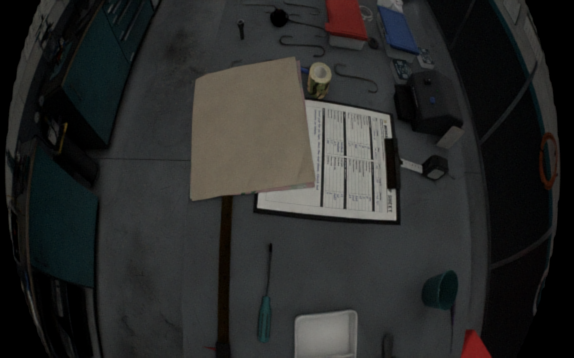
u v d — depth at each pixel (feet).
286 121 1.697
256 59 1.895
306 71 1.831
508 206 3.293
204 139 1.666
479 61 4.332
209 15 5.974
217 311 1.336
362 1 2.228
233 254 1.450
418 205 1.561
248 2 2.141
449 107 1.459
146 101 5.087
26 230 1.112
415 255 1.451
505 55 2.864
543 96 1.156
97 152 4.667
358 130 1.701
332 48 1.958
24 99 1.404
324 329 1.309
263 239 1.484
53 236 2.154
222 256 1.424
